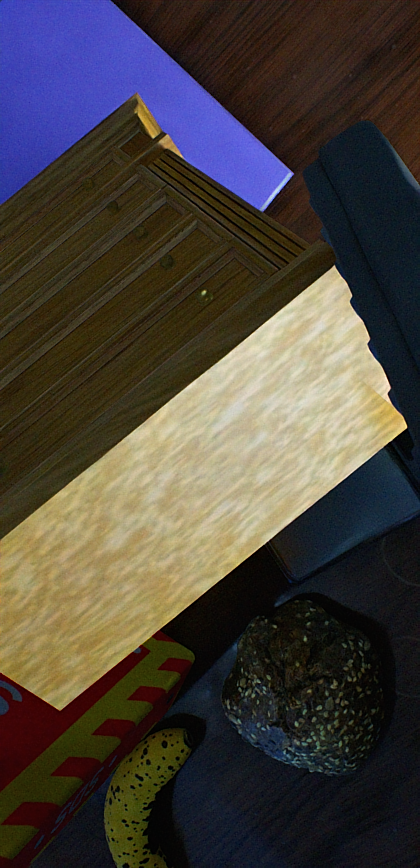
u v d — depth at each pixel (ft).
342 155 0.364
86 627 0.491
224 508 0.487
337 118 1.694
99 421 0.456
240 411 0.456
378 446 0.511
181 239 0.549
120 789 2.061
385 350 0.275
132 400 0.452
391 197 0.324
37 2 1.846
